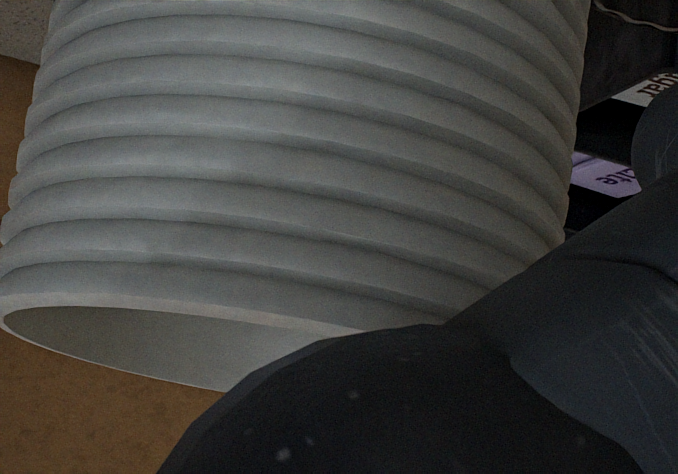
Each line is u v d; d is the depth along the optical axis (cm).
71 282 16.0
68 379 64.7
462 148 16.8
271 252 15.4
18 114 66.3
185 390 67.0
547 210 17.9
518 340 5.4
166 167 16.0
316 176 15.7
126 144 16.4
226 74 16.1
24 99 66.6
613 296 5.4
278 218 15.5
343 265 15.5
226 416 5.3
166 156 16.0
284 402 5.2
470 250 16.4
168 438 66.1
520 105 17.4
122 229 15.9
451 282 16.3
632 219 6.1
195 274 15.5
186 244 15.5
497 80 17.4
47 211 16.8
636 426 5.0
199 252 15.5
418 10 16.7
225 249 15.4
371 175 15.9
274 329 23.7
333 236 15.7
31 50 63.0
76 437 64.3
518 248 17.2
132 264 15.9
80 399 64.7
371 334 5.6
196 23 16.5
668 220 5.8
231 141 16.0
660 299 5.3
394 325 15.6
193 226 15.7
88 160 16.5
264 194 15.7
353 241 15.7
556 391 5.1
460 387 5.0
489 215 16.7
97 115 16.7
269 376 5.4
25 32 60.7
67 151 17.0
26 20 59.2
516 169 17.5
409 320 15.8
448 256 16.1
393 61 16.3
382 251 15.9
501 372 5.2
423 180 16.3
